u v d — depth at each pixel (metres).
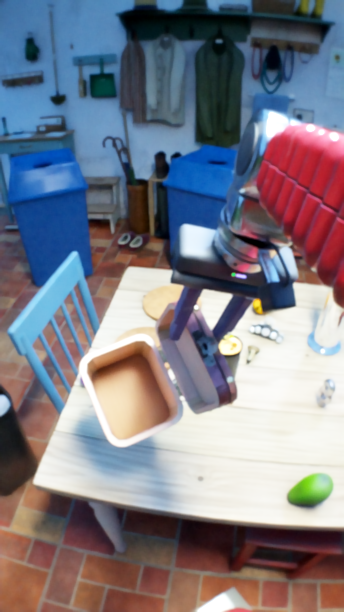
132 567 1.198
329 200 0.153
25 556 1.203
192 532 1.309
